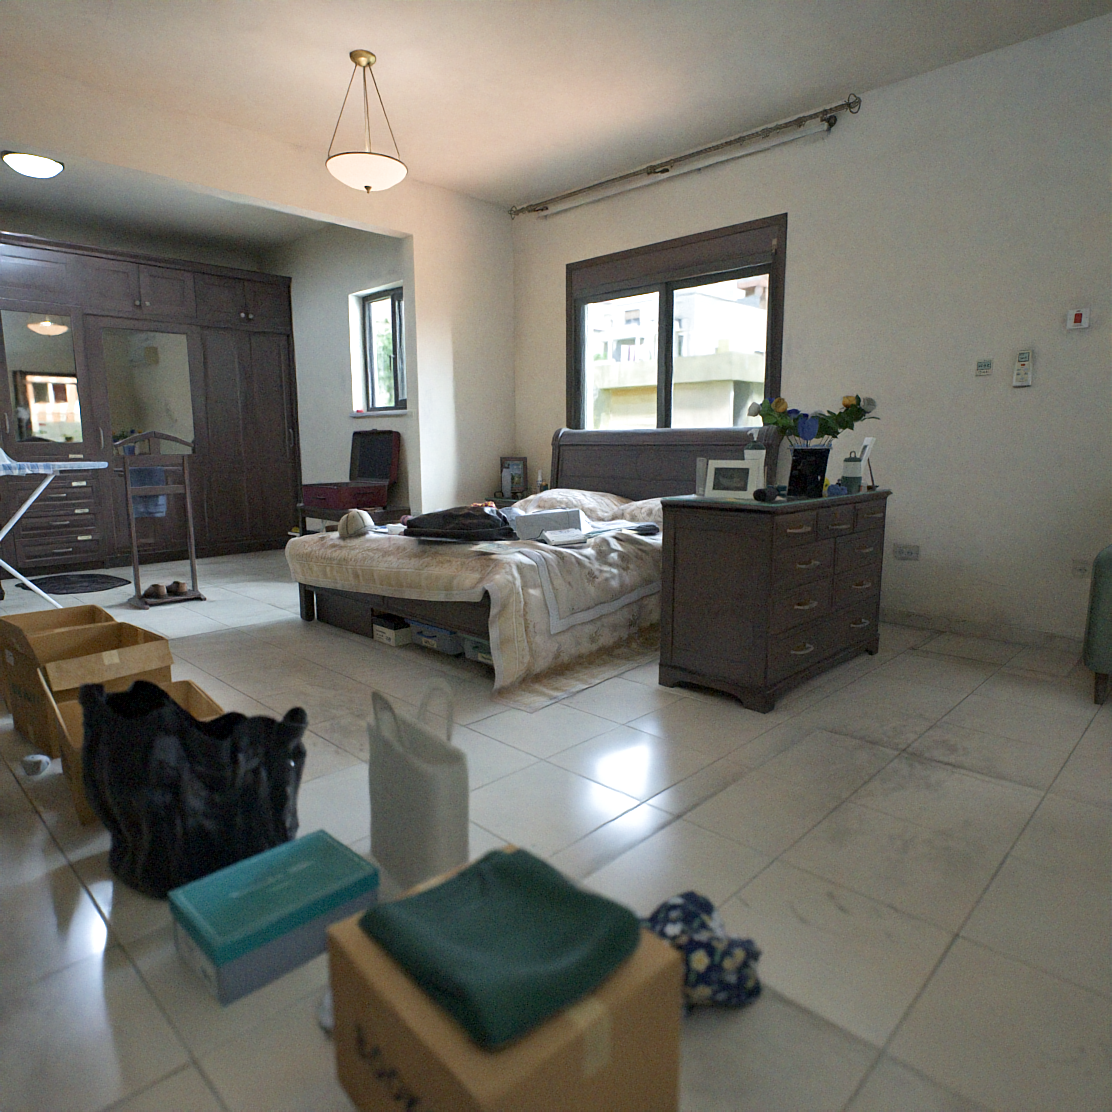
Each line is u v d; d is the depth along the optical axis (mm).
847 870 1711
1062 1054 1189
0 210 5635
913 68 3567
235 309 6381
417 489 5430
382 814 1708
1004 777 2177
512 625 2882
